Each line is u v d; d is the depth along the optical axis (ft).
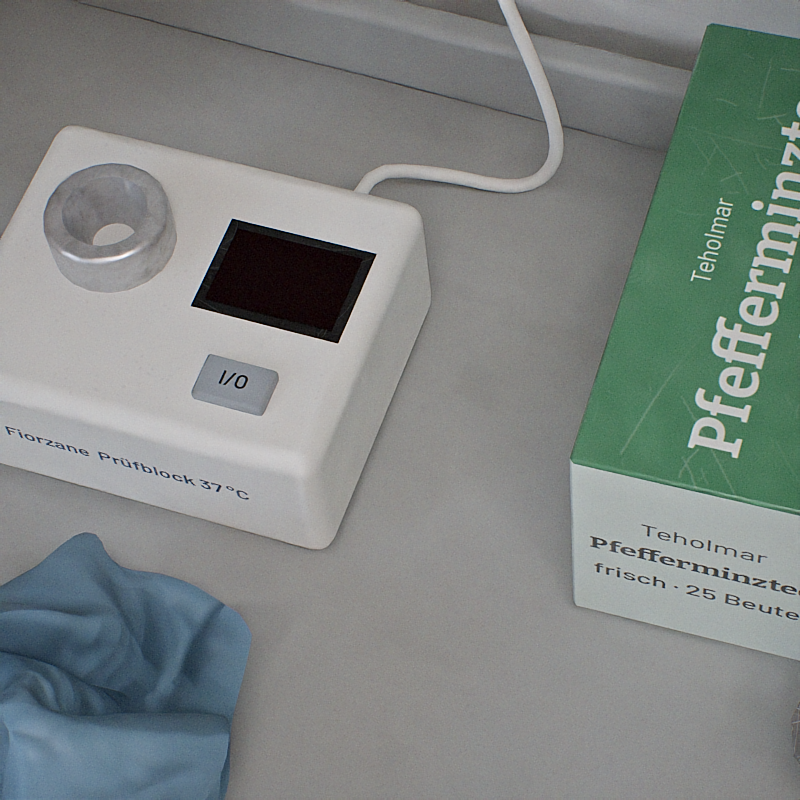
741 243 1.776
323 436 1.826
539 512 1.952
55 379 1.868
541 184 2.096
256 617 1.919
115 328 1.891
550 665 1.874
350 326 1.874
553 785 1.818
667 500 1.689
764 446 1.676
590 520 1.756
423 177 2.102
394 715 1.861
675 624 1.869
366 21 2.147
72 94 2.246
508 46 2.109
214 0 2.211
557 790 1.815
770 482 1.660
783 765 1.812
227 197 1.956
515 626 1.896
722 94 1.857
